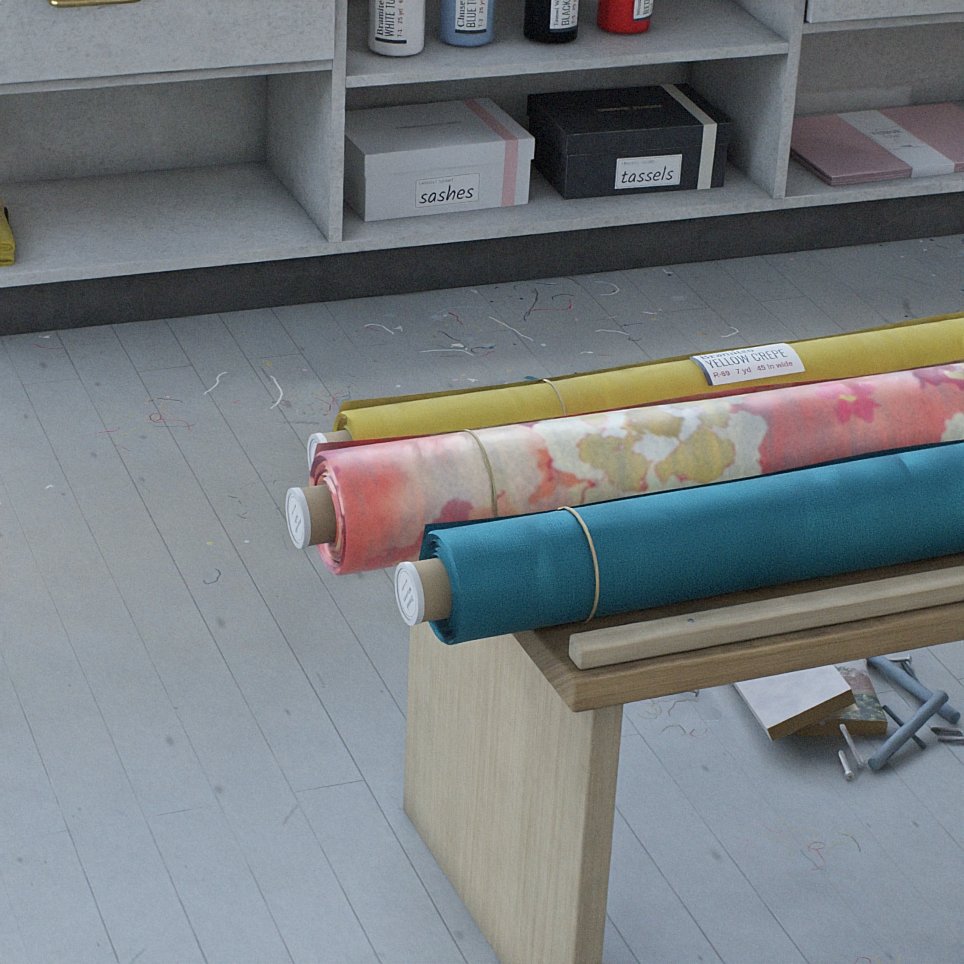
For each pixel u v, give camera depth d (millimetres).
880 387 2522
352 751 2939
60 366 3776
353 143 3983
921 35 4525
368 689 3054
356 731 2975
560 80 4321
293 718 2993
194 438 3596
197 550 3323
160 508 3416
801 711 2957
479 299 4053
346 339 3902
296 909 2680
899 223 4324
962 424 2527
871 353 2660
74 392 3704
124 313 3908
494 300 4052
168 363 3802
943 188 4261
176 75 3710
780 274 4193
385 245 3952
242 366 3804
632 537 2285
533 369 3840
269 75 4115
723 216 4198
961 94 4610
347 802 2851
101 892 2690
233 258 3873
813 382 2553
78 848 2755
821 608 2324
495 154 4024
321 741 2954
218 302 3954
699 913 2705
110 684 3038
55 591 3218
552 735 2397
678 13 4137
